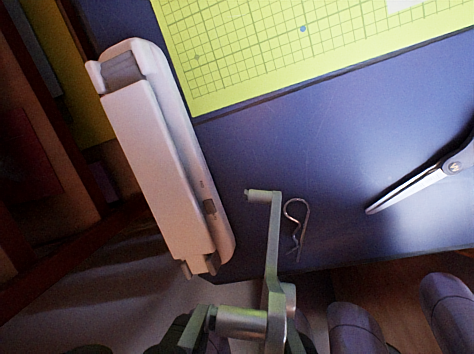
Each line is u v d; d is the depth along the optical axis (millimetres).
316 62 257
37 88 494
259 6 251
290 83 268
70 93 698
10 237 390
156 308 585
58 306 748
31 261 409
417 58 242
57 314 707
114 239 1170
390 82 253
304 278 517
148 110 260
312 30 249
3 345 651
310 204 312
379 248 313
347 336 214
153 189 291
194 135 303
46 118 526
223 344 287
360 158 282
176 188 284
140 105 260
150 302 615
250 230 340
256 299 506
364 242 314
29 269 395
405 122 262
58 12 631
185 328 86
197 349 75
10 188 606
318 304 445
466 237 288
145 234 1093
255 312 86
